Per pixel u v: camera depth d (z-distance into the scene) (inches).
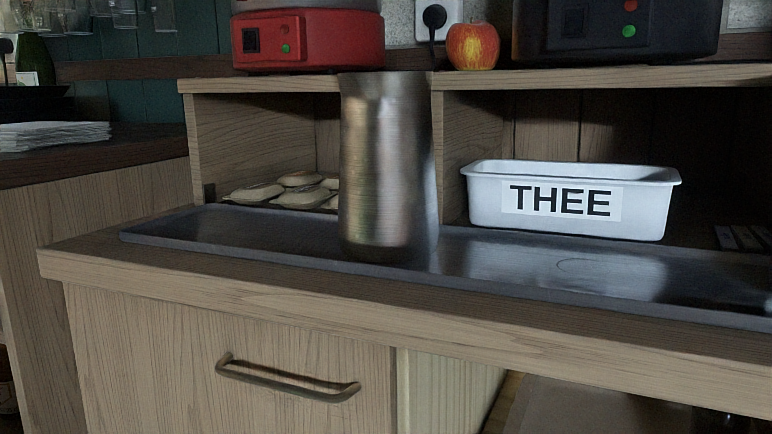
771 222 26.24
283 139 41.14
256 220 29.71
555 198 25.83
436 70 40.65
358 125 21.44
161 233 27.52
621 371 15.74
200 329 24.03
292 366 22.27
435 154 26.82
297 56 27.30
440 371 24.85
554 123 37.97
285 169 41.68
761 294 18.42
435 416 24.68
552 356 16.50
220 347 23.76
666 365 15.18
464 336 17.59
